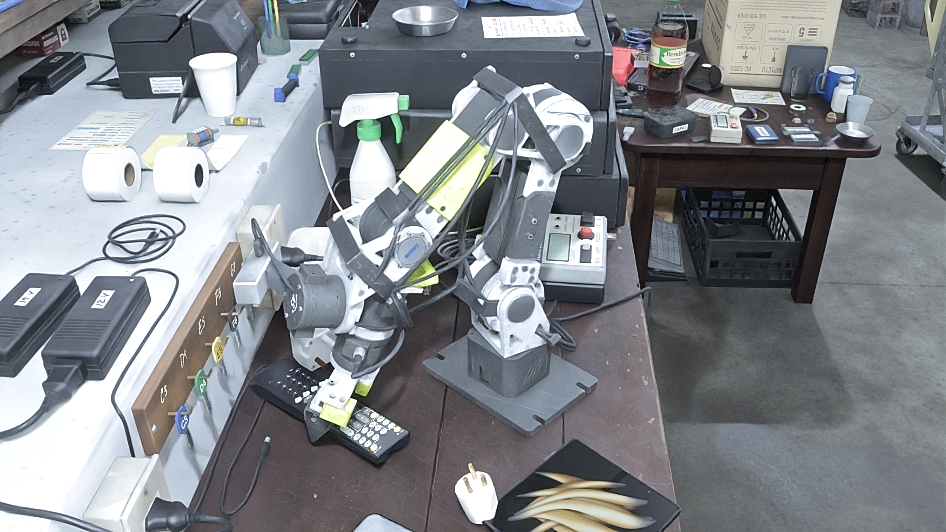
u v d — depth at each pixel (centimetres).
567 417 100.1
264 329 116.8
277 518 87.6
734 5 252.5
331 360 92.9
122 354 80.7
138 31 129.8
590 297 118.2
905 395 225.3
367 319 88.6
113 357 79.0
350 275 84.5
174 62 132.3
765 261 264.0
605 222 126.4
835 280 272.4
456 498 89.7
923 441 210.6
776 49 257.8
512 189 92.1
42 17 117.9
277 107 132.7
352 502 89.4
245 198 107.7
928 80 426.1
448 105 126.5
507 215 93.0
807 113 247.0
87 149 120.3
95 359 75.9
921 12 495.0
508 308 95.0
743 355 240.6
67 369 74.9
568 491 89.1
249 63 140.6
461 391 103.4
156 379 80.2
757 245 261.0
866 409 220.9
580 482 90.1
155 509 72.2
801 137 230.1
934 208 312.5
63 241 98.7
